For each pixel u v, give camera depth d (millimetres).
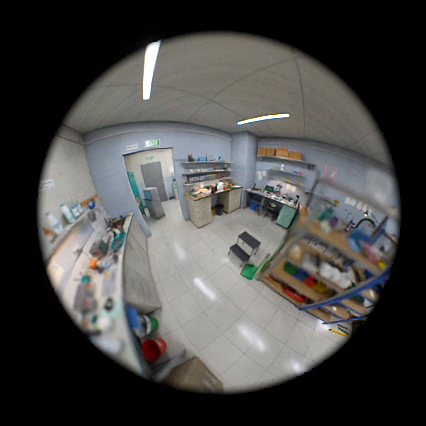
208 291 1005
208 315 692
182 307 749
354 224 662
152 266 1234
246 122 1357
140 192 2938
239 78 288
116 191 1025
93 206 573
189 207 2218
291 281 662
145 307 457
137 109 462
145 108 520
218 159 2422
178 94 480
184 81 298
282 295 756
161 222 2468
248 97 579
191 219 2463
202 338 409
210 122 1453
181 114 979
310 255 534
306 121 627
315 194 1497
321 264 435
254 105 730
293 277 696
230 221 2586
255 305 776
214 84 394
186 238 1971
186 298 876
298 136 1266
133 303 341
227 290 1022
